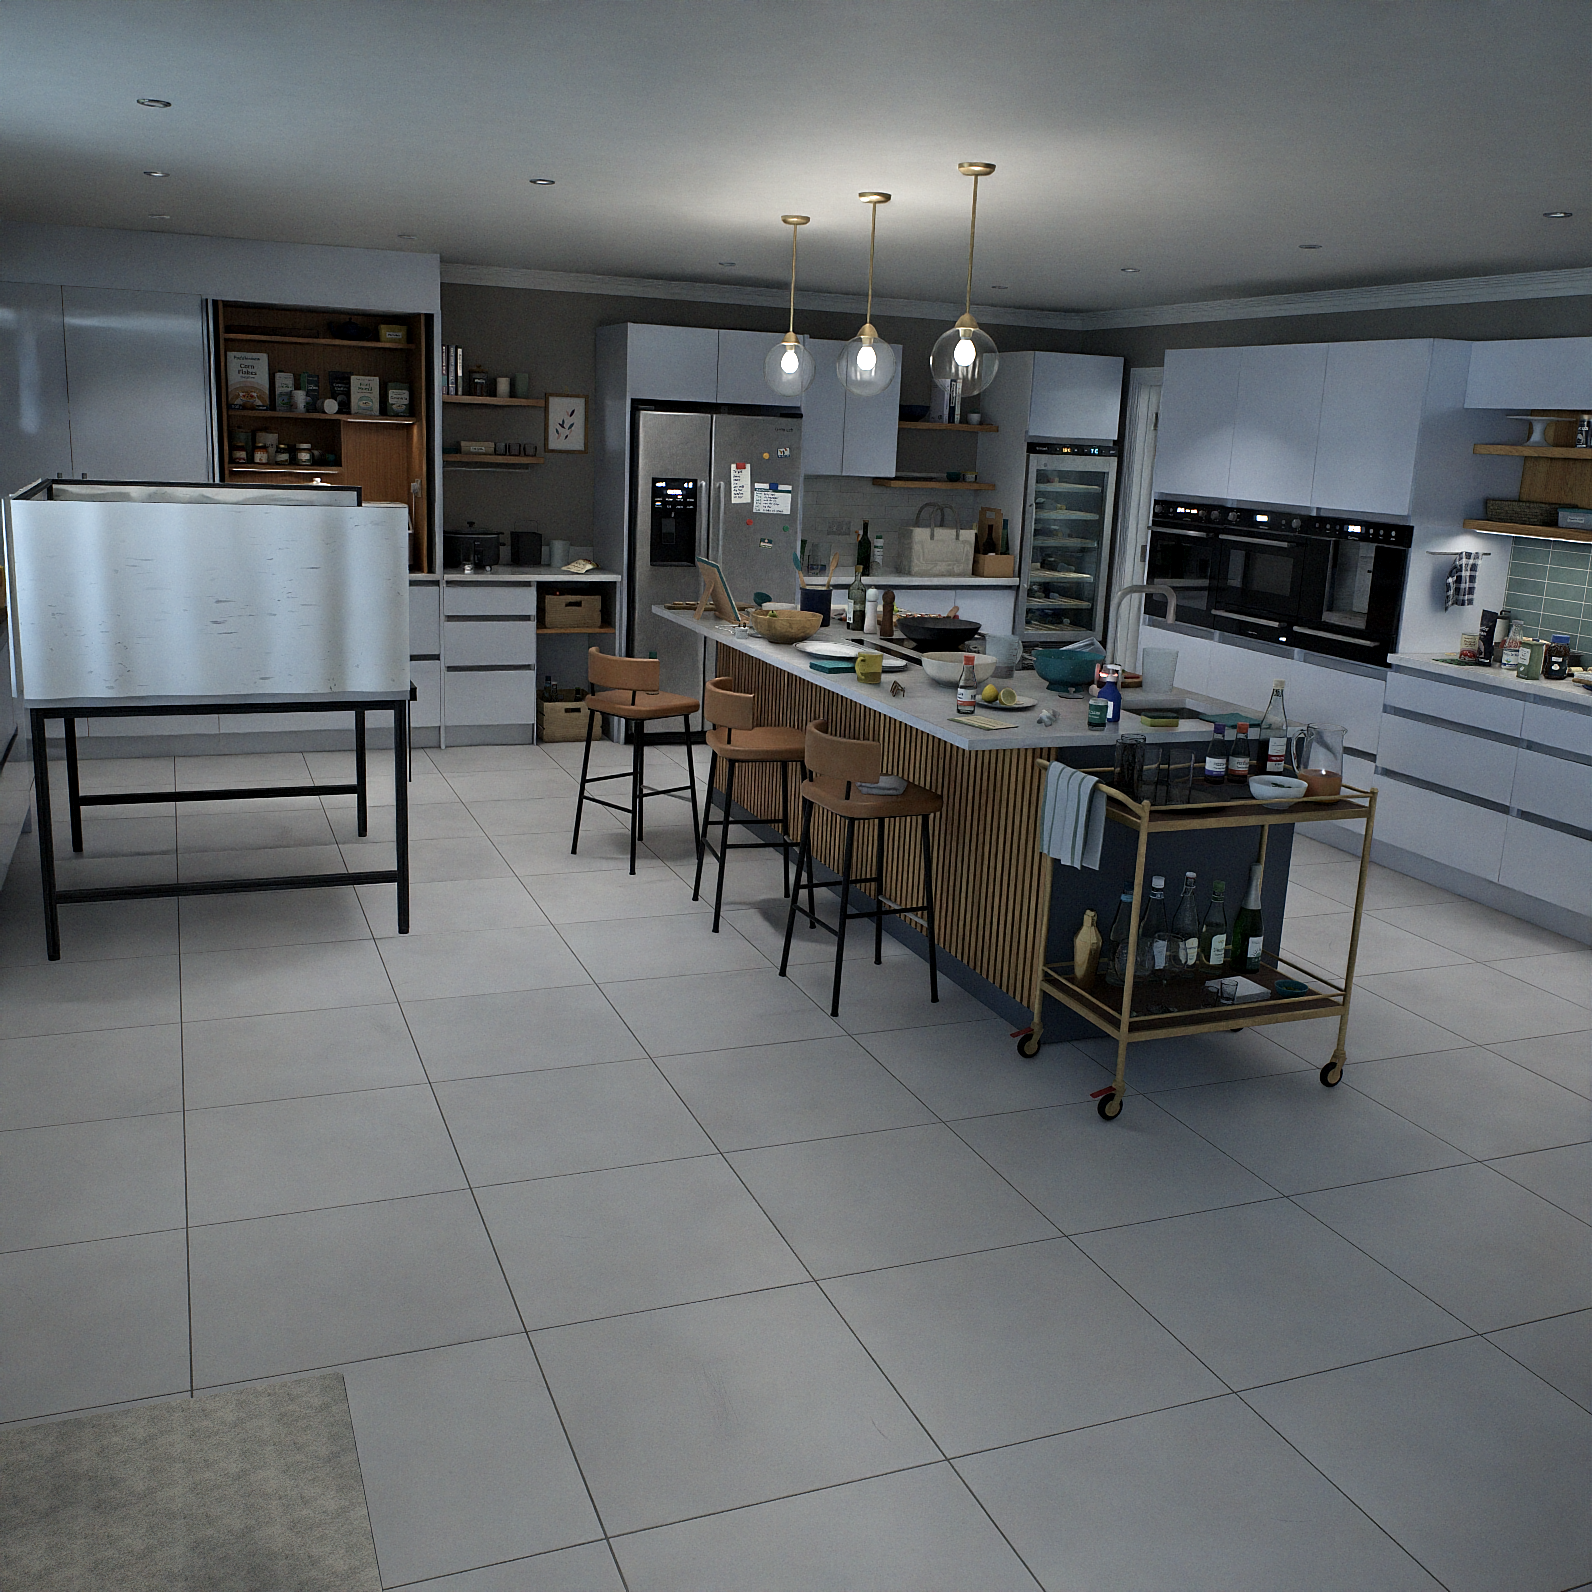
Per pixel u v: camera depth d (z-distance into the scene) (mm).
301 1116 3832
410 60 3378
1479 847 6036
